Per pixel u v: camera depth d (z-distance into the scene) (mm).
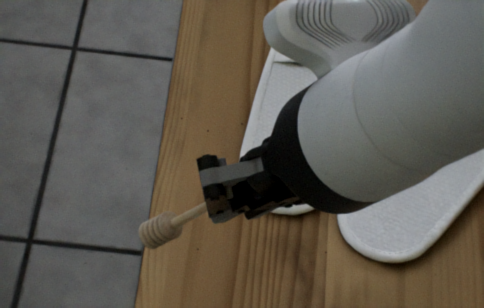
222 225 871
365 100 542
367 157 557
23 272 1689
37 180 1789
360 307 837
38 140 1836
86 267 1702
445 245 876
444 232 883
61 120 1864
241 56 977
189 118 931
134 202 1779
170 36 1995
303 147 590
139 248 1729
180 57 970
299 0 598
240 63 972
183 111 935
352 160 564
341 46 596
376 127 540
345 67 572
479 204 902
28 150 1823
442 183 899
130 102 1898
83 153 1828
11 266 1693
